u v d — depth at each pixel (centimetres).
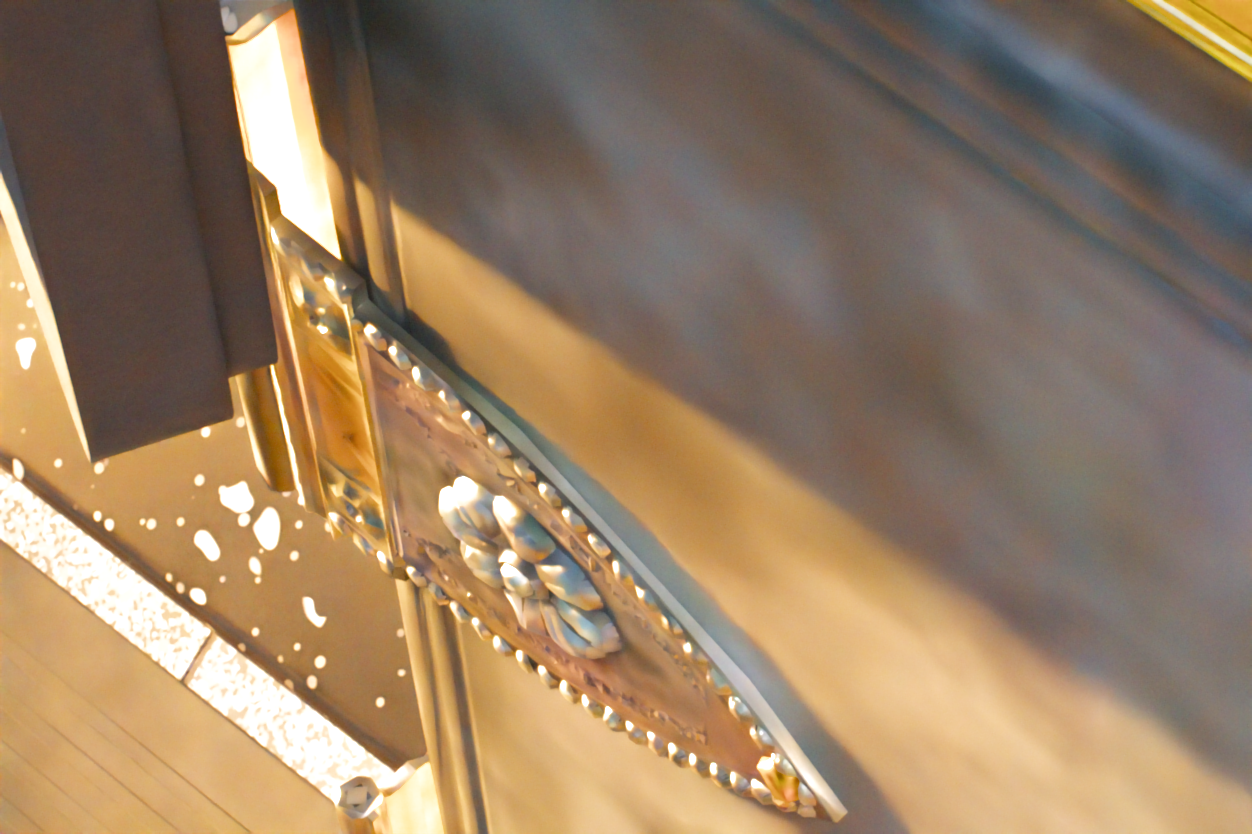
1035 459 9.6
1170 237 8.4
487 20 10.4
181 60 10.0
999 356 9.4
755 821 13.1
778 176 9.6
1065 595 10.0
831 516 10.8
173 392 11.0
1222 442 8.8
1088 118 8.3
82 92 9.7
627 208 10.5
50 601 144.0
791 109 9.3
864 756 11.9
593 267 10.9
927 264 9.3
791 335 10.2
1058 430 9.4
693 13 9.4
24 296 48.3
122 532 46.6
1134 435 9.1
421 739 43.7
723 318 10.5
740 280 10.2
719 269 10.3
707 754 12.8
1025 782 11.0
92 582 143.5
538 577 12.8
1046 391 9.3
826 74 9.1
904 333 9.7
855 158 9.3
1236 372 8.5
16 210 10.8
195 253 10.5
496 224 11.3
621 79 10.0
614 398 11.5
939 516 10.3
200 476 46.2
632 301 10.9
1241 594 9.2
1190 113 8.3
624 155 10.3
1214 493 9.0
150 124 9.9
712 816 13.4
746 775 12.6
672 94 9.8
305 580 45.1
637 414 11.4
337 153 11.9
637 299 10.9
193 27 9.9
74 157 9.9
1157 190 8.3
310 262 12.5
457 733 15.1
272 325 11.1
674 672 12.5
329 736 136.5
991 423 9.6
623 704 13.1
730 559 11.6
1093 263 8.7
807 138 9.4
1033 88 8.4
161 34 9.6
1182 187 8.2
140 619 141.9
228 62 10.0
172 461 46.5
